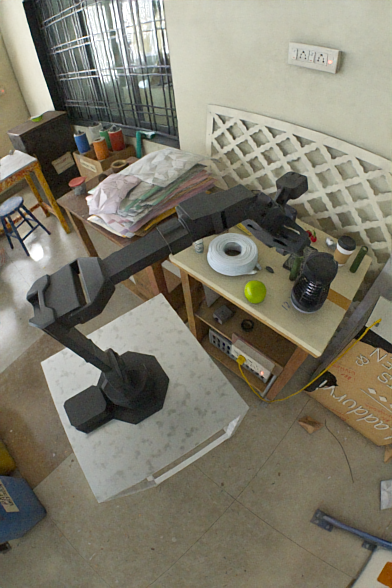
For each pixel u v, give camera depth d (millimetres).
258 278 874
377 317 795
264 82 883
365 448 1159
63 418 672
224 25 777
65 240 2310
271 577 841
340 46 598
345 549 865
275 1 594
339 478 1093
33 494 1103
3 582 767
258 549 939
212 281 881
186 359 760
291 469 1159
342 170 934
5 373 1568
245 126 1079
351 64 622
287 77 808
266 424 1311
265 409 1359
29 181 2204
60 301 351
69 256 2175
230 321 1230
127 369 617
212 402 682
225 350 1476
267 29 701
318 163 990
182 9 803
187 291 1129
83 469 590
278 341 1151
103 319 1775
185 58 1006
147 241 384
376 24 464
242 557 922
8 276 2111
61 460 1244
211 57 930
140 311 868
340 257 839
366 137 774
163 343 795
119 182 1029
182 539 998
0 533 759
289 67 772
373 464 1100
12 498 920
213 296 1276
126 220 965
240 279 877
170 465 1224
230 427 967
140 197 974
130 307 1817
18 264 2189
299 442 1234
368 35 510
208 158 1149
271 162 1149
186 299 1196
